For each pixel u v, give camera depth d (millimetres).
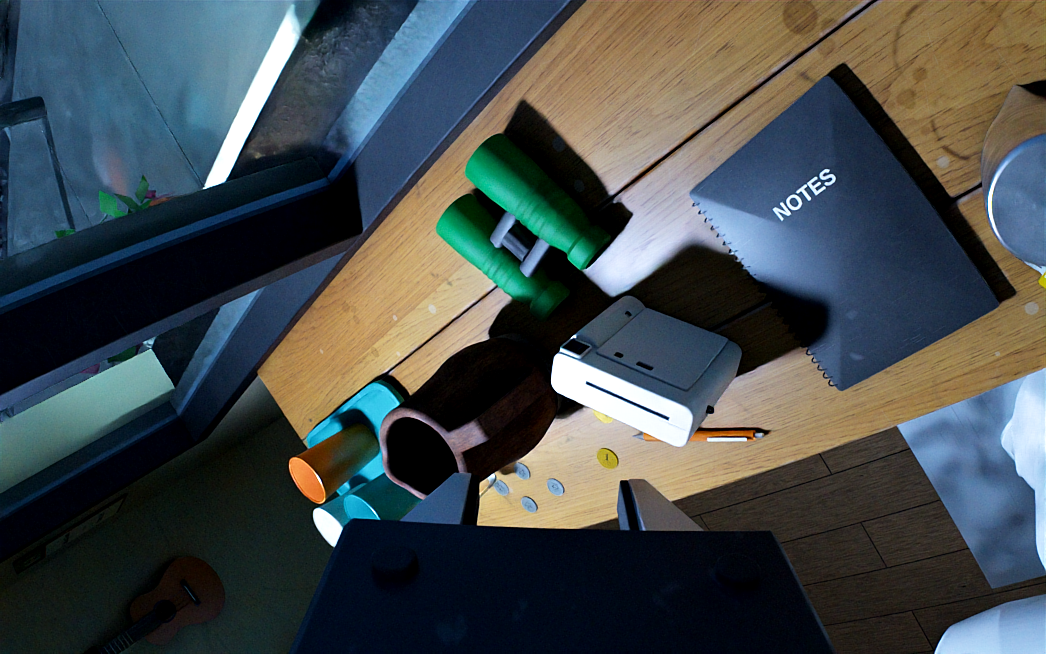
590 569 84
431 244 752
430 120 646
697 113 517
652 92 532
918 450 690
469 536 90
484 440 569
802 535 1717
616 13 520
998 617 372
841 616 1743
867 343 499
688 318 600
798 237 499
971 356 464
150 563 1771
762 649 70
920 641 1618
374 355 903
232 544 1948
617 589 80
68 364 515
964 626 393
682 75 511
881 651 1706
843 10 422
